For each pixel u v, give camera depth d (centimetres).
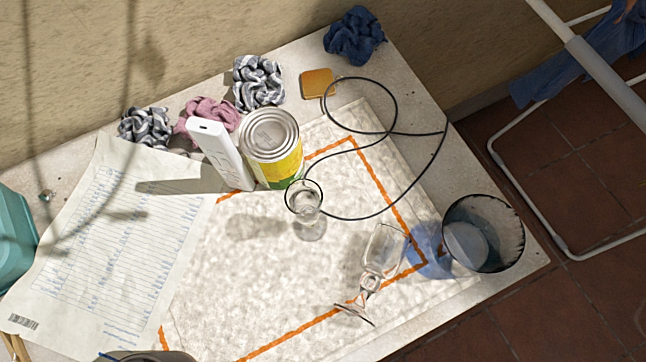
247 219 55.3
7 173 59.9
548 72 54.3
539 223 134.2
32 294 52.7
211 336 50.1
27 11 43.5
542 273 128.5
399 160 57.4
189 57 60.2
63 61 50.8
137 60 56.1
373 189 56.0
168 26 53.7
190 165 58.4
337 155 58.1
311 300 51.1
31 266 51.7
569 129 145.8
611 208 134.9
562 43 131.1
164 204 56.5
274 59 65.1
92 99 58.3
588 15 44.7
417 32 84.1
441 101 124.4
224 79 64.1
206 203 56.3
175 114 62.2
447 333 123.5
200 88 63.7
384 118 60.4
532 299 125.8
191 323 50.8
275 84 61.6
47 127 58.8
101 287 52.8
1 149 58.2
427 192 56.0
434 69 102.9
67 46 49.3
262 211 55.6
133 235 55.1
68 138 62.7
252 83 60.3
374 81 62.4
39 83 51.9
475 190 55.8
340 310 50.5
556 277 127.9
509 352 120.8
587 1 111.7
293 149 47.4
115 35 51.1
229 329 50.3
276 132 48.6
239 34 61.0
